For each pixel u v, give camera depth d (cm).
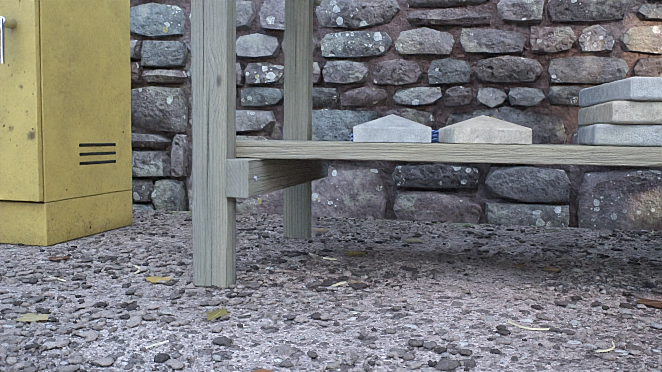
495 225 192.5
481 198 205.3
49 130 147.3
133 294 105.4
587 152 98.9
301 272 124.2
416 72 203.3
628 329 88.3
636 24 189.8
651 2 188.2
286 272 123.2
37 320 87.5
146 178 233.4
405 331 86.8
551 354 77.7
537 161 100.8
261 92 215.4
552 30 192.1
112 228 175.4
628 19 190.2
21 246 147.8
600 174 193.6
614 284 116.4
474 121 114.8
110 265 125.6
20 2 141.4
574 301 102.4
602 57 190.4
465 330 87.4
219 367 72.6
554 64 193.4
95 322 88.9
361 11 206.1
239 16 216.6
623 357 76.6
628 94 100.4
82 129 160.2
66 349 77.5
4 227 150.0
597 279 120.5
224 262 109.5
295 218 164.5
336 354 77.5
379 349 79.6
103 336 82.8
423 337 84.3
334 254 143.7
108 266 124.7
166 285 112.1
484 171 204.3
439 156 104.5
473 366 73.4
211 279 110.4
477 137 111.5
